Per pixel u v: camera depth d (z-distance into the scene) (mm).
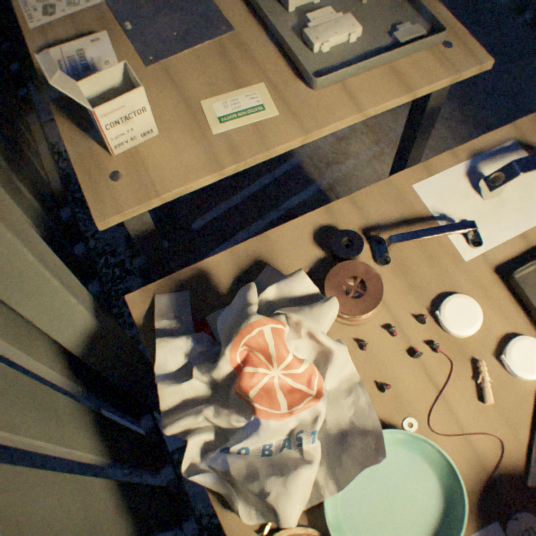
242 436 528
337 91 761
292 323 563
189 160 712
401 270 643
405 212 676
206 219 1594
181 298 627
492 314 618
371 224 669
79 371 836
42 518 461
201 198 1624
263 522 508
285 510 466
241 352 533
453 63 784
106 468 1300
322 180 1648
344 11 826
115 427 899
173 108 750
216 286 636
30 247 498
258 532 524
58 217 1293
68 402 704
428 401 577
